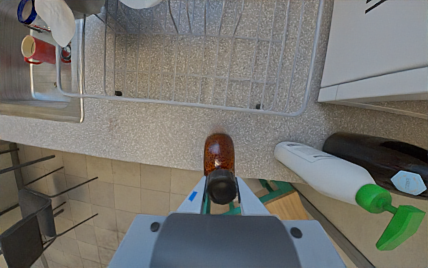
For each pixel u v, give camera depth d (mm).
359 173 156
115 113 344
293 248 51
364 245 532
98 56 321
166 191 1401
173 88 299
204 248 54
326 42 277
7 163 1391
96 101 342
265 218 67
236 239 56
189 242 56
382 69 161
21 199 1019
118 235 1572
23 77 495
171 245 55
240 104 316
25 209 1037
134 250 69
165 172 1362
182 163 354
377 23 166
